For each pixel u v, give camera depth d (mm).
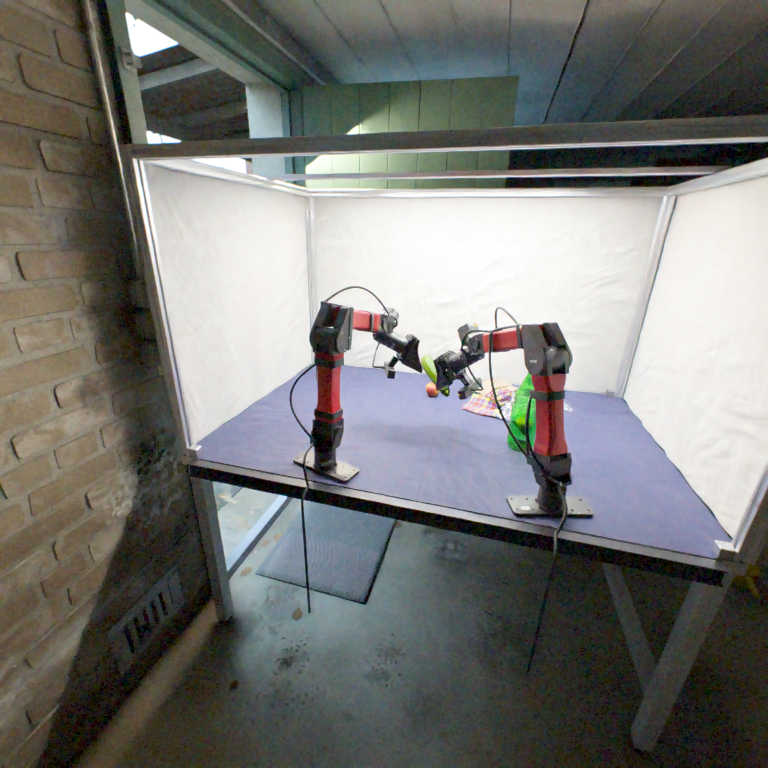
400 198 1654
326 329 1004
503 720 1169
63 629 981
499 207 1566
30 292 825
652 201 1424
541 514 940
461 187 1674
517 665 1320
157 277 982
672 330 1283
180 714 1166
